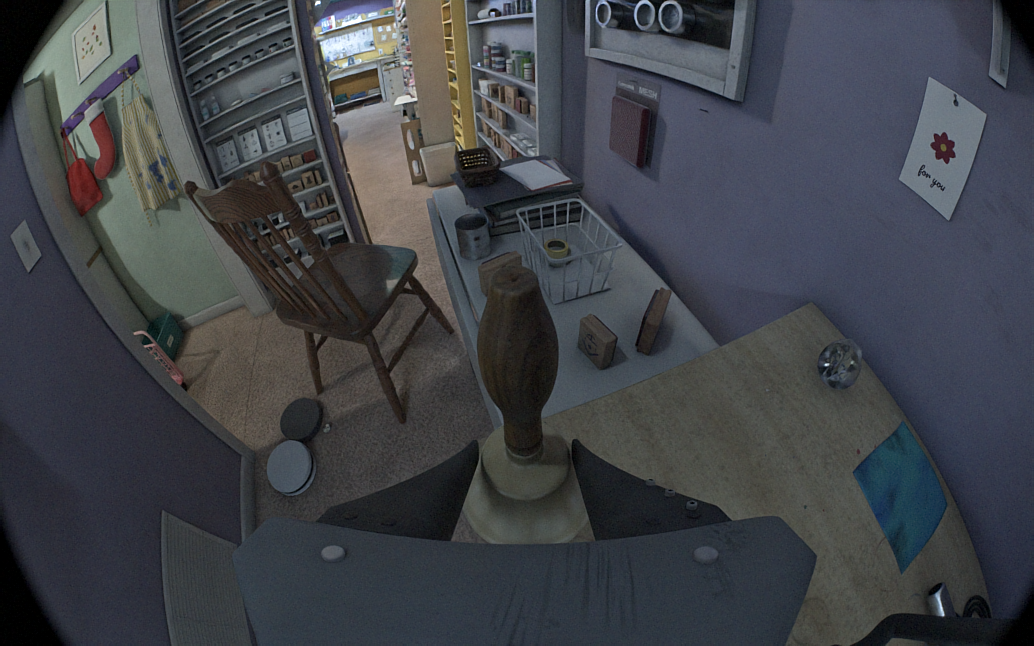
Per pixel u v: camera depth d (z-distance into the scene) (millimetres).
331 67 1242
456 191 909
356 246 1274
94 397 378
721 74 391
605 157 806
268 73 1026
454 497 118
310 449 1175
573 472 184
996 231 110
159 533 454
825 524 207
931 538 151
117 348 508
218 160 1166
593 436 289
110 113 591
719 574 54
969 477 150
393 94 4218
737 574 52
